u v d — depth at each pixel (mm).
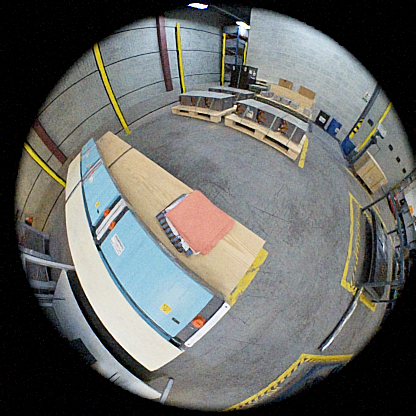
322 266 702
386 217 905
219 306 278
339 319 391
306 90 1234
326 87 1228
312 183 1104
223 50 1286
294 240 822
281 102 1392
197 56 2822
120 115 1207
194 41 1836
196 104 1624
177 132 1462
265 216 913
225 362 369
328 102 1571
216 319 251
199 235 448
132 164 655
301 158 1297
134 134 1555
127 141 1462
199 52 2627
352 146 1370
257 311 592
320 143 1624
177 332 215
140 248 332
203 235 448
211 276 397
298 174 1148
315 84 1407
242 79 1883
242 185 1041
